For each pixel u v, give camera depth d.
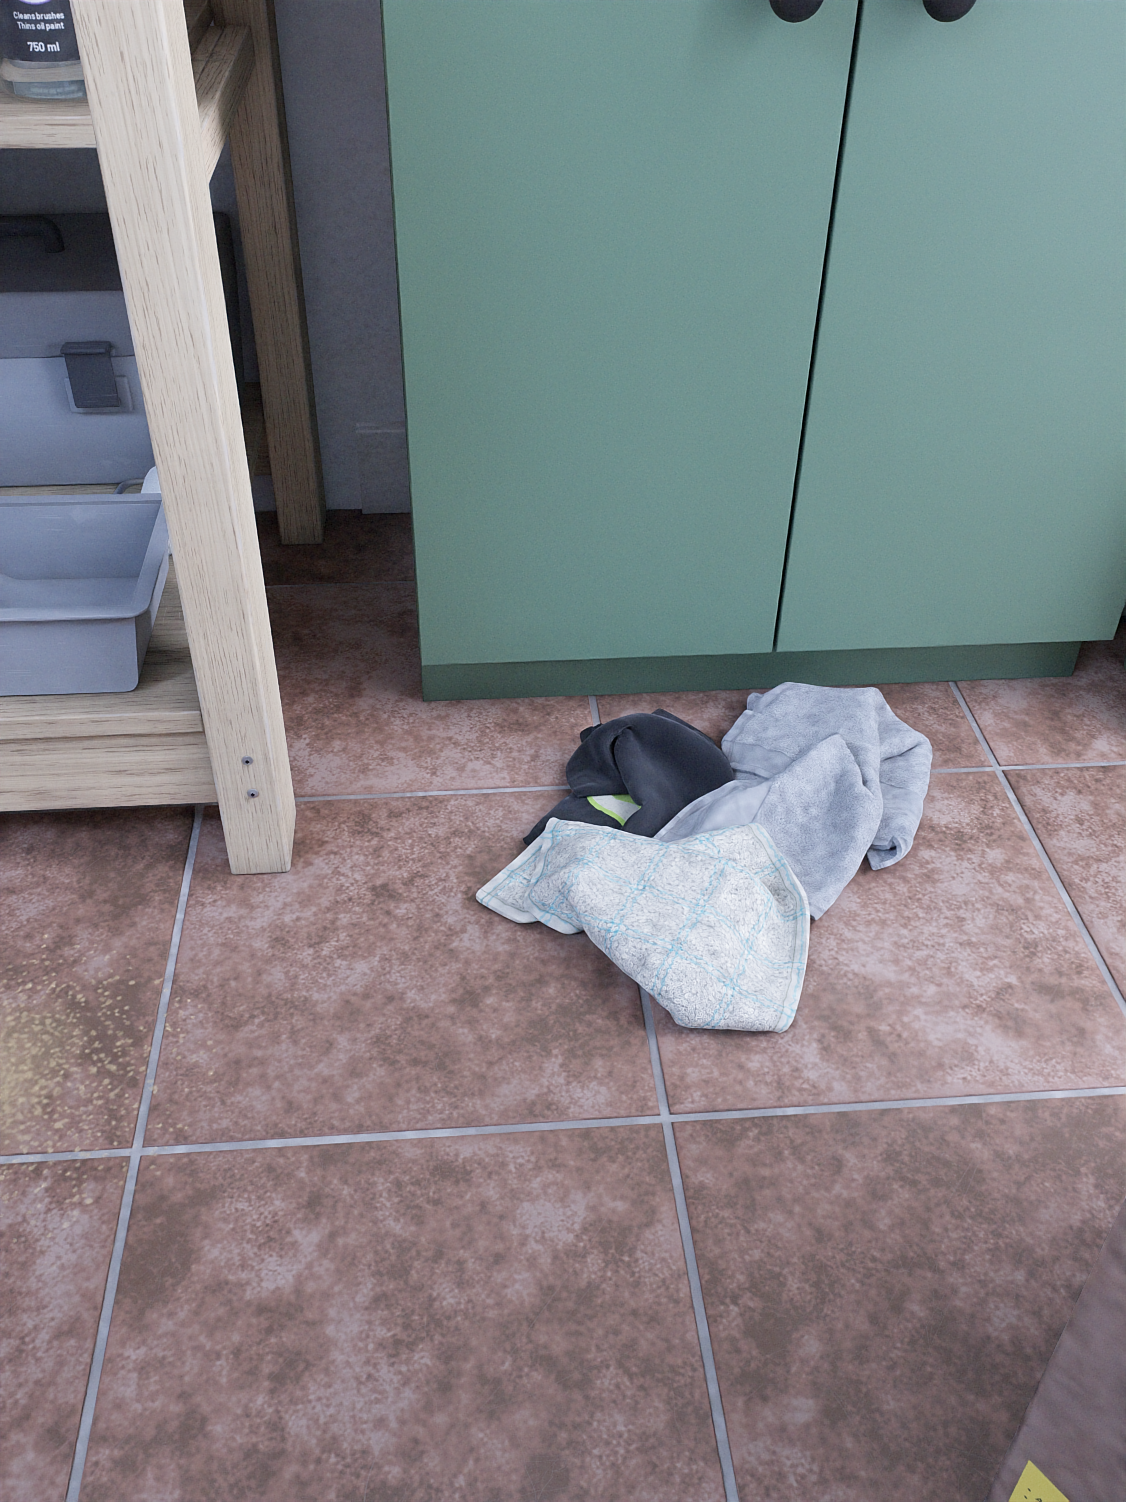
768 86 0.859
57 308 1.080
